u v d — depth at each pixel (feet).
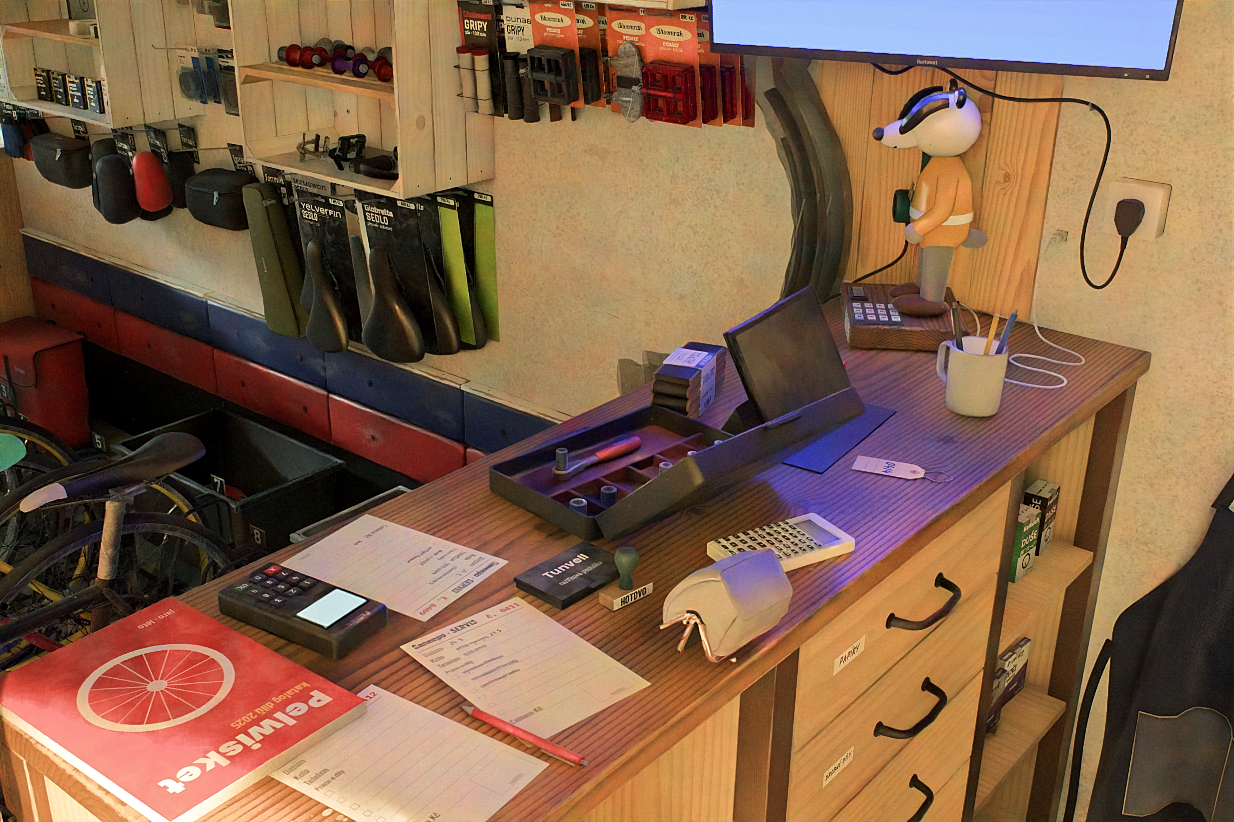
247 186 10.894
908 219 7.351
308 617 4.250
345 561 4.791
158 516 8.331
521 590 4.624
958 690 6.085
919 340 6.866
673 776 5.113
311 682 4.013
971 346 6.224
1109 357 6.875
